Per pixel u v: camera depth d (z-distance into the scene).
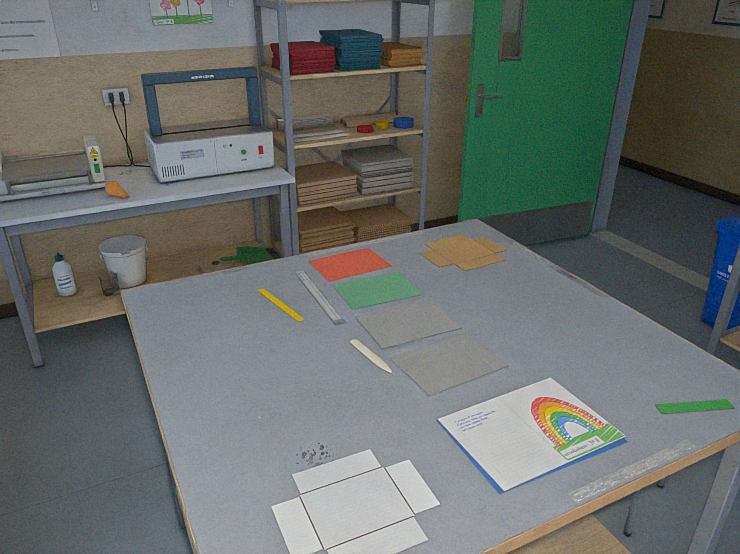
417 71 3.452
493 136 3.631
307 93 3.519
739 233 2.915
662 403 1.275
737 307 3.064
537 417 1.229
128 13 2.949
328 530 0.986
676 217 4.598
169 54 3.105
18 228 2.598
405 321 1.553
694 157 5.084
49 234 3.205
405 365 1.385
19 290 2.698
